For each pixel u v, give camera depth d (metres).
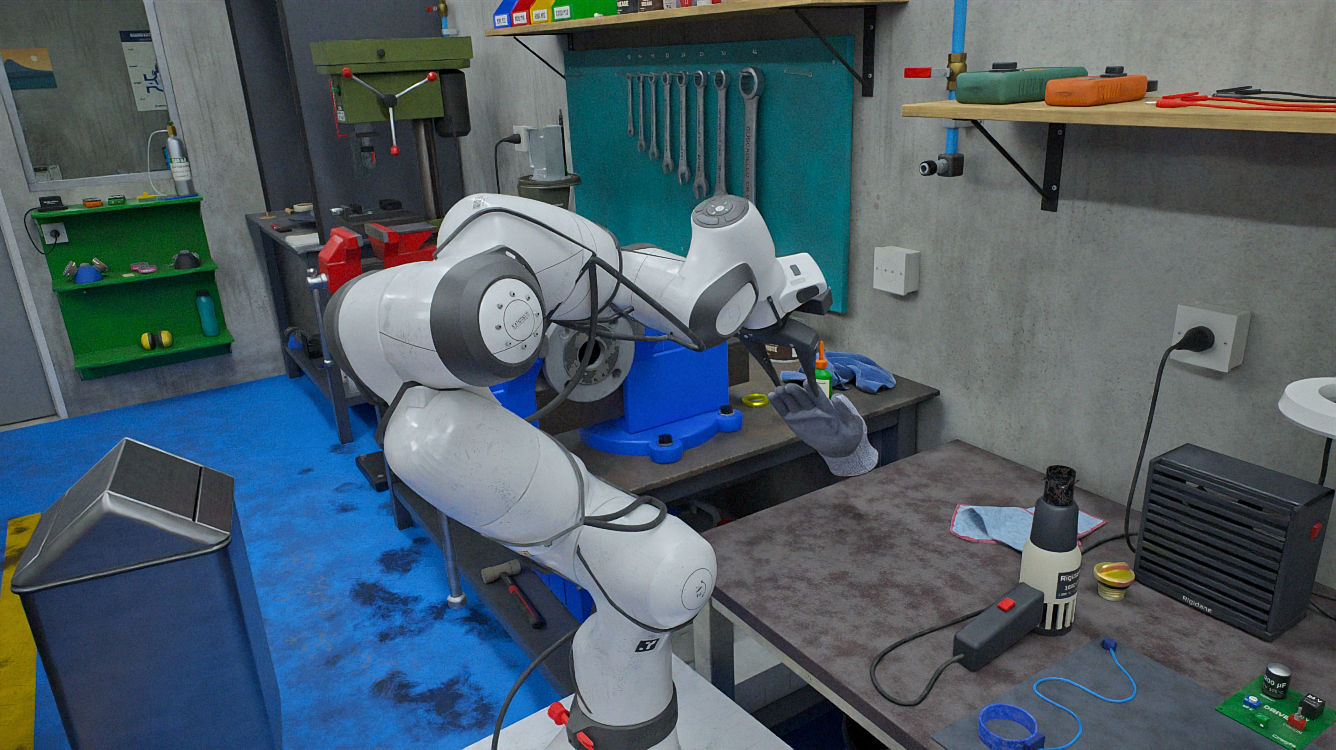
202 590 1.834
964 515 1.465
